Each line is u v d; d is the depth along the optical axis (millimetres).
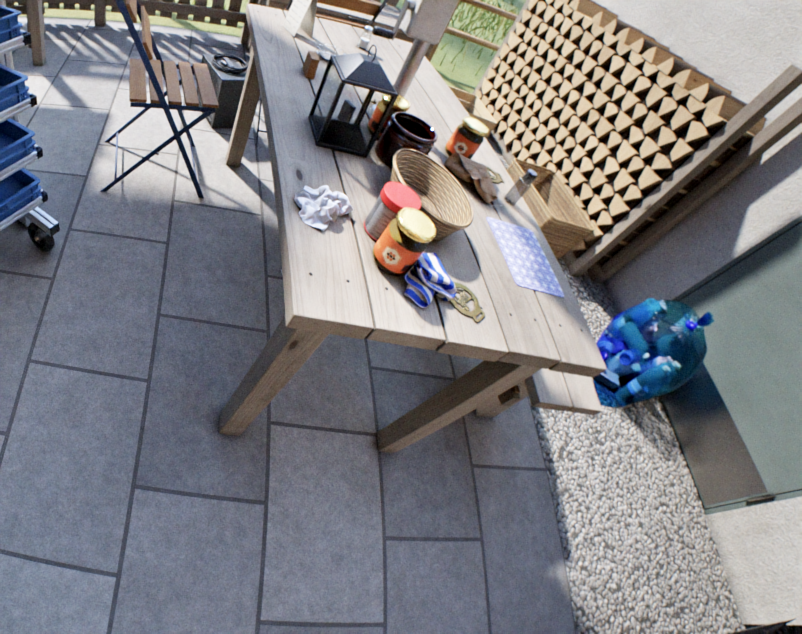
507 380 785
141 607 1017
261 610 1009
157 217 1792
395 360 1447
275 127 930
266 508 1168
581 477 1166
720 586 869
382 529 1120
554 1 1745
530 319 655
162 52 2709
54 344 1451
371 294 671
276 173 850
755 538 827
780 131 824
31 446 1258
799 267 812
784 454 797
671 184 1181
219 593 1038
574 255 1737
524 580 991
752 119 846
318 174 840
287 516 1154
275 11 1423
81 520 1145
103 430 1294
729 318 1059
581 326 651
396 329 634
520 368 738
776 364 867
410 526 1120
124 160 1999
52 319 1505
